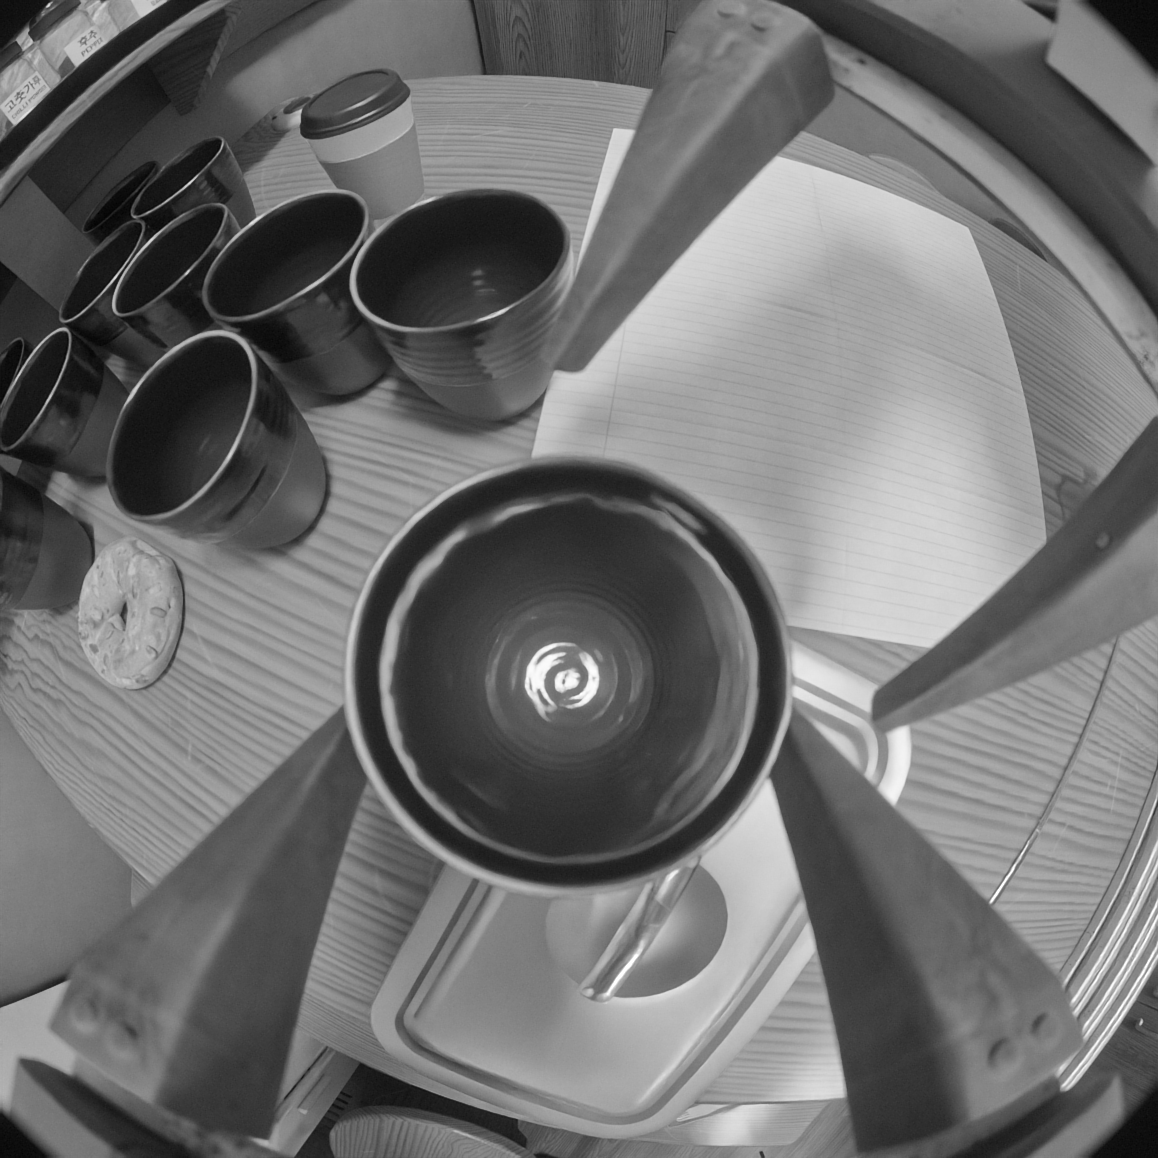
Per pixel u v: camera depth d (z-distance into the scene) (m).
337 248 0.205
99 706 0.223
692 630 0.127
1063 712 0.200
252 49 0.276
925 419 0.235
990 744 0.201
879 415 0.236
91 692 0.225
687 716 0.128
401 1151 0.374
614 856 0.088
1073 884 0.175
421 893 0.202
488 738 0.146
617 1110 0.153
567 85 0.312
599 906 0.197
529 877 0.082
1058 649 0.057
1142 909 0.145
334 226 0.191
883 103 0.053
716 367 0.244
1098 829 0.181
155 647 0.208
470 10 0.532
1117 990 0.119
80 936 0.376
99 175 0.224
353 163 0.204
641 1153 0.689
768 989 0.166
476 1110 0.476
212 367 0.174
